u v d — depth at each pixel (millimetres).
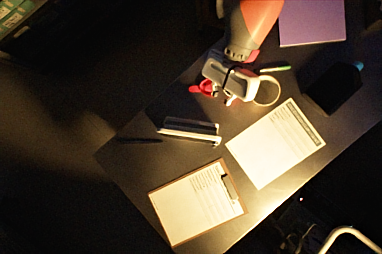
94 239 1824
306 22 888
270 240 1277
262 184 901
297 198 1338
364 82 883
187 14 1797
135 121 933
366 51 884
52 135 1851
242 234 905
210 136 755
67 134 1844
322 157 890
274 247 1224
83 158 1835
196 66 921
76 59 1845
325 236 1216
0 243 1576
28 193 1858
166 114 926
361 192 1711
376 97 881
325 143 890
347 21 889
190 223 912
